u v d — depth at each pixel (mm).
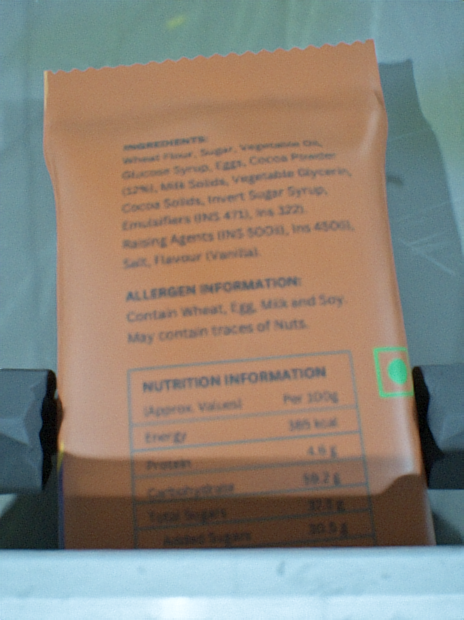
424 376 97
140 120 116
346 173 102
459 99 131
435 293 121
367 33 138
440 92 132
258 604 51
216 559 56
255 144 106
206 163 104
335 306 95
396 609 50
